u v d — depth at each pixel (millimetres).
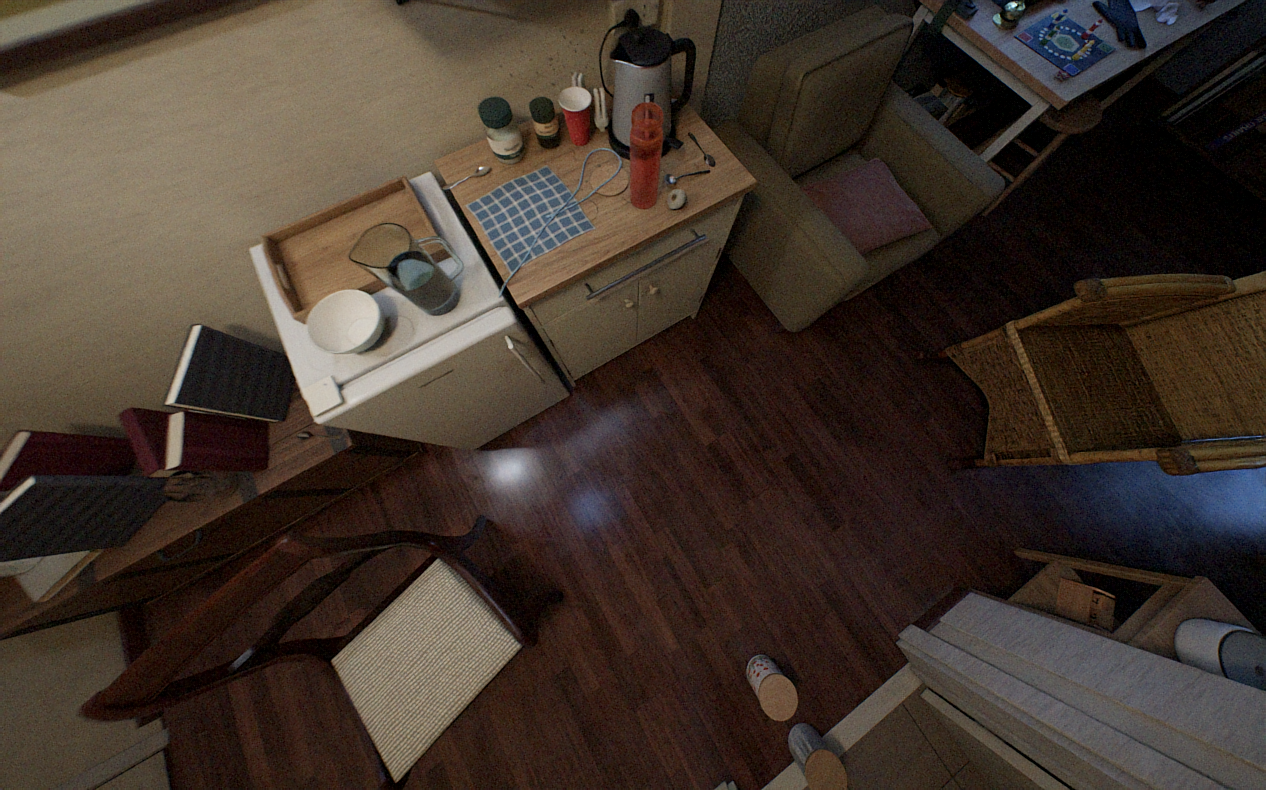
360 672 948
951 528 1496
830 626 1387
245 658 798
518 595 1403
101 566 1009
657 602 1403
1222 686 773
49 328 820
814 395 1656
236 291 974
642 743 1274
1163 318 1273
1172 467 951
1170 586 1042
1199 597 987
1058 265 1880
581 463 1553
